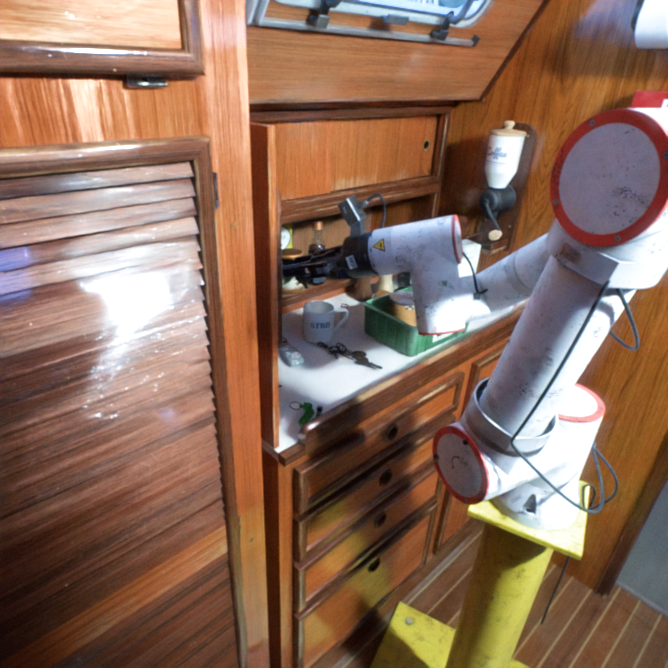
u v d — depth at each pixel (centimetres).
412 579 165.2
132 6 45.9
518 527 81.0
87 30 44.2
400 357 115.0
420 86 120.4
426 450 123.7
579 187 46.2
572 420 71.7
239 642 101.1
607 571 156.6
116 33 45.8
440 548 158.4
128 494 67.9
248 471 85.1
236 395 76.1
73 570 66.8
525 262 73.5
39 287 50.3
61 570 65.0
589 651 146.3
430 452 125.8
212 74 54.6
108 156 48.8
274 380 79.1
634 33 110.6
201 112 55.4
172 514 74.5
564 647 147.1
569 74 122.5
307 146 119.1
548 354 55.8
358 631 149.4
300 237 165.5
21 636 64.4
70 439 58.5
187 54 50.2
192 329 64.4
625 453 141.6
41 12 41.6
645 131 40.2
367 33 95.1
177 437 69.5
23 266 47.9
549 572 169.2
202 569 85.3
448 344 121.3
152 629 82.5
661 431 132.4
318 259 88.7
